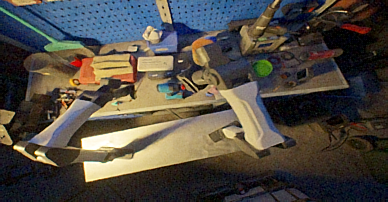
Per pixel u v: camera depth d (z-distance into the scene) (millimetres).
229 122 728
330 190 1382
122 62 795
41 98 766
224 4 711
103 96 436
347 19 652
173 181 1475
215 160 1510
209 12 753
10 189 1536
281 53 853
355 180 1394
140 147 717
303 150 1493
